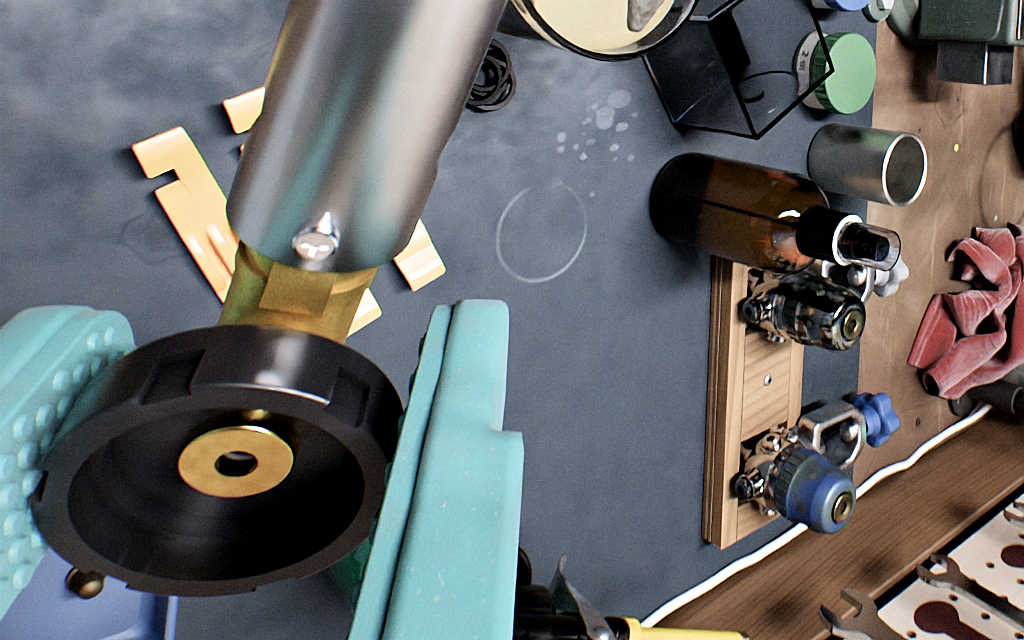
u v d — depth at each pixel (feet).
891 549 2.076
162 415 0.330
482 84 1.392
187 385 0.334
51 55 0.990
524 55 1.444
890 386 2.388
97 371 0.380
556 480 1.565
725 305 1.786
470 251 1.400
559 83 1.499
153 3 1.057
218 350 0.346
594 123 1.561
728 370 1.785
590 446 1.616
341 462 0.402
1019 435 2.703
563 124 1.512
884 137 1.906
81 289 1.028
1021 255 2.626
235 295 0.394
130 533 0.370
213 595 0.382
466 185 1.386
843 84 1.924
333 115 0.343
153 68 1.063
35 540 0.341
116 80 1.037
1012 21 2.014
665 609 1.775
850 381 2.227
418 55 0.342
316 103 0.341
